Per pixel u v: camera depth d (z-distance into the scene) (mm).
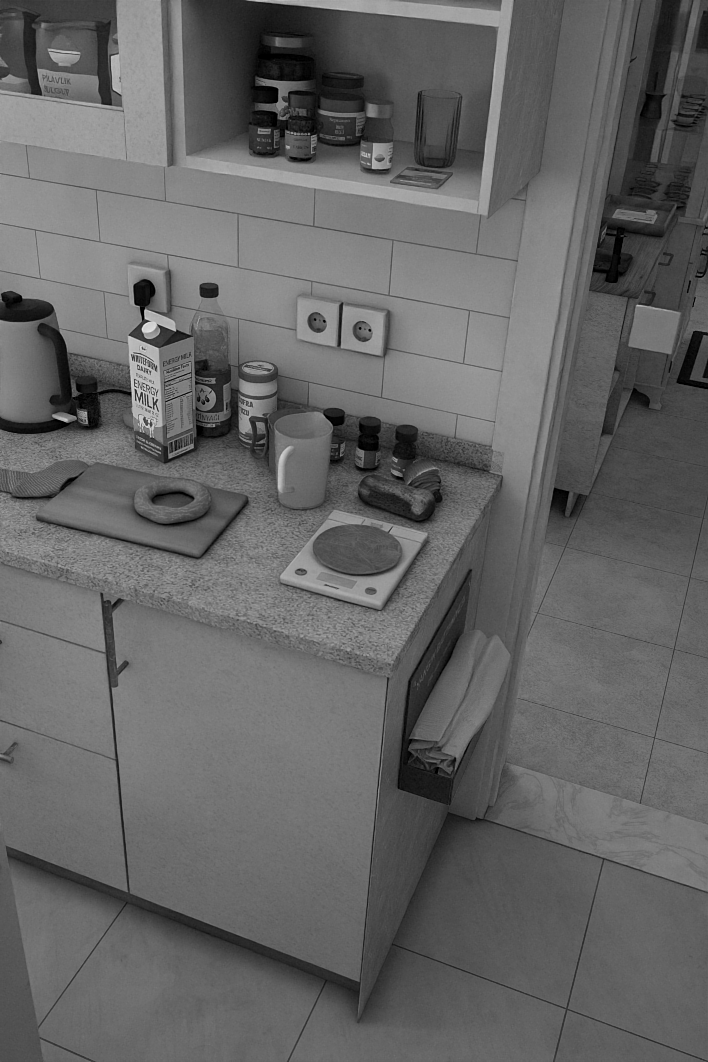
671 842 2407
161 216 1980
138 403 1916
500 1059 1949
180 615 1598
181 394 1902
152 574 1639
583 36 1563
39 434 2009
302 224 1882
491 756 2336
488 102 1654
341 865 1789
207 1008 2004
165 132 1541
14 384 1968
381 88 1705
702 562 3421
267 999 2026
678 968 2133
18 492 1797
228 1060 1919
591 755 2639
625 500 3738
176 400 1898
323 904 1858
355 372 1988
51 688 1848
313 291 1939
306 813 1757
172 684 1726
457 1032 1989
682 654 3005
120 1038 1944
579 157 1647
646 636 3068
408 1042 1967
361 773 1662
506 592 2094
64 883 2229
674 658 2988
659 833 2428
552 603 3183
